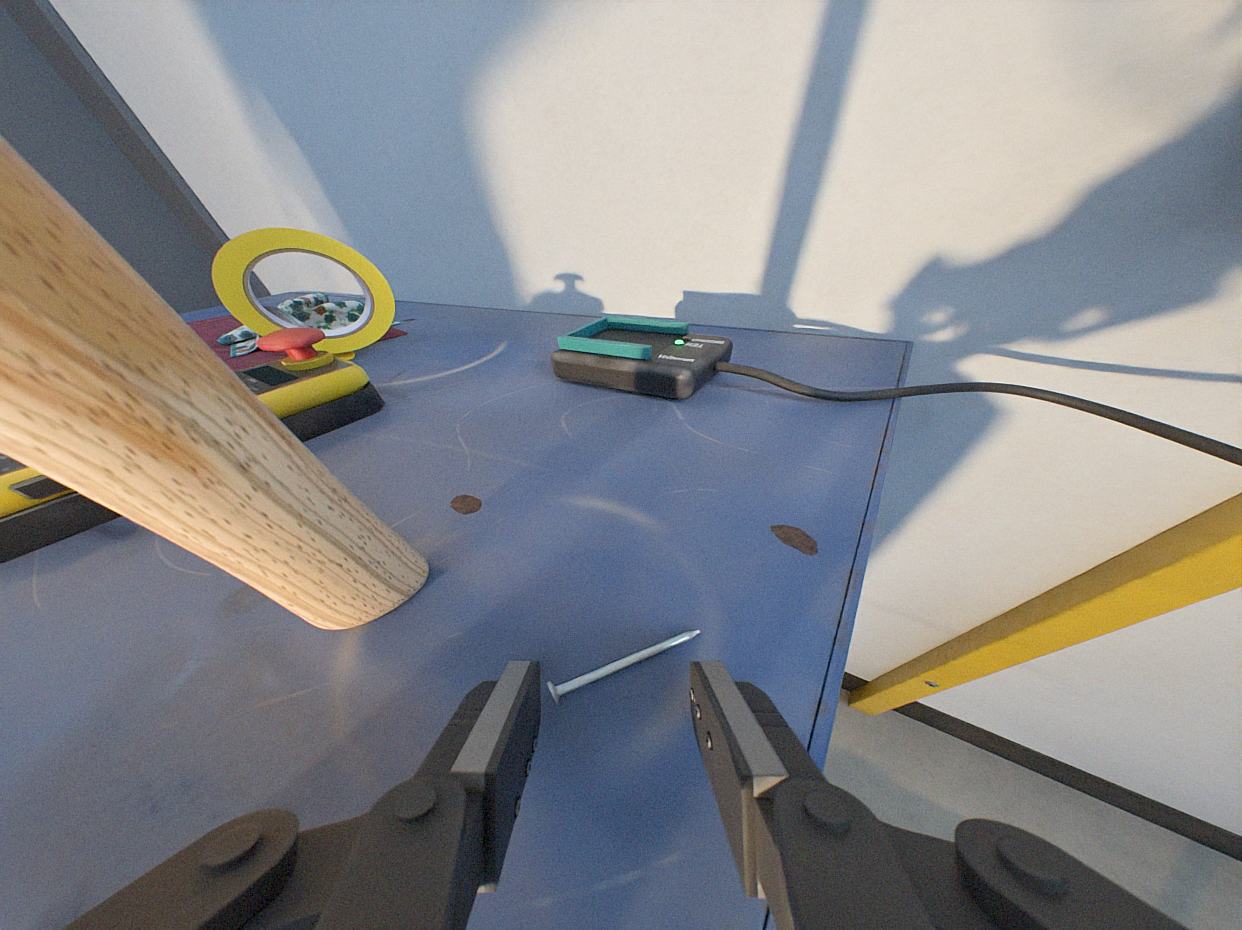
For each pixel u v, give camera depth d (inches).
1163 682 16.64
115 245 26.34
